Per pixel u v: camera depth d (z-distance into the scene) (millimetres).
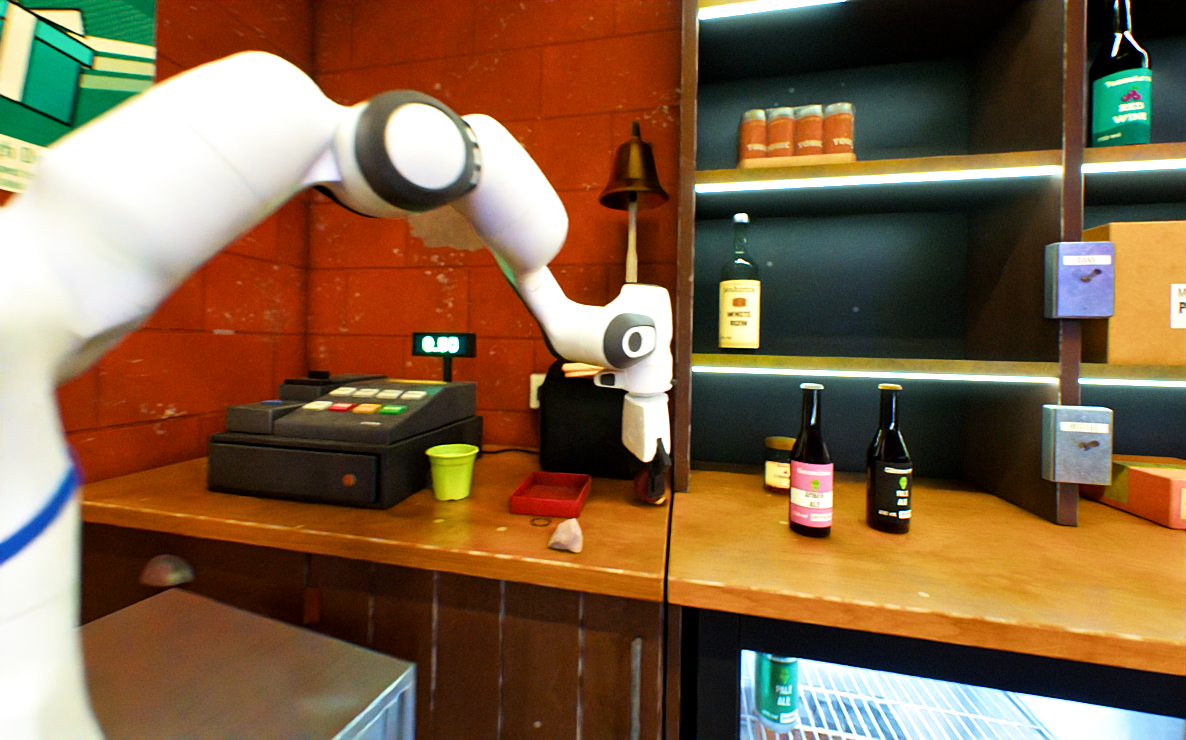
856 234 1087
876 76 1081
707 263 1161
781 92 1126
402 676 452
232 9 1180
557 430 1016
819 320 1103
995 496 924
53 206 325
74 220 323
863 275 1083
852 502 869
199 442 1120
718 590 562
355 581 701
